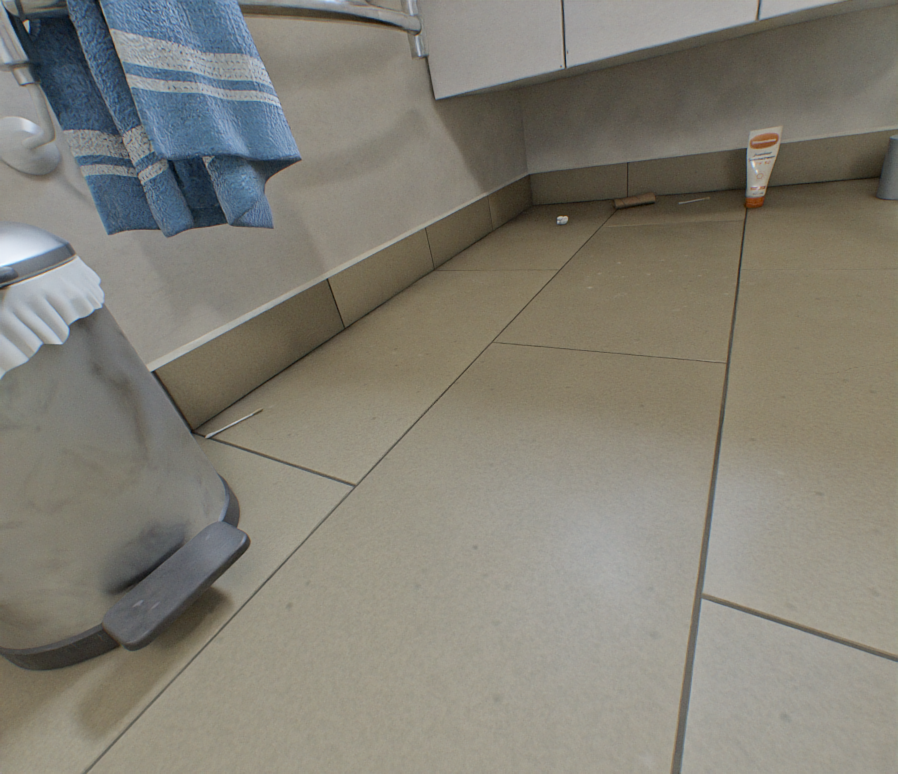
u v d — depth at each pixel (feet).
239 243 1.969
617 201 3.768
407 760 0.765
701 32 2.134
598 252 2.908
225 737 0.849
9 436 0.817
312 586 1.107
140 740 0.874
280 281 2.176
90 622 1.007
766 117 3.339
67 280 0.906
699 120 3.543
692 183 3.777
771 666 0.783
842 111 3.129
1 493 0.830
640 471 1.231
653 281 2.339
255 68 1.358
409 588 1.053
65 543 0.921
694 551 0.997
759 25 2.365
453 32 2.657
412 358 2.084
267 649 0.986
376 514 1.278
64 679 1.016
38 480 0.863
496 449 1.424
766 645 0.812
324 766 0.780
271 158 1.430
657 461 1.251
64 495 0.899
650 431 1.361
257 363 2.094
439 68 2.810
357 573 1.116
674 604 0.906
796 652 0.794
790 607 0.859
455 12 2.593
